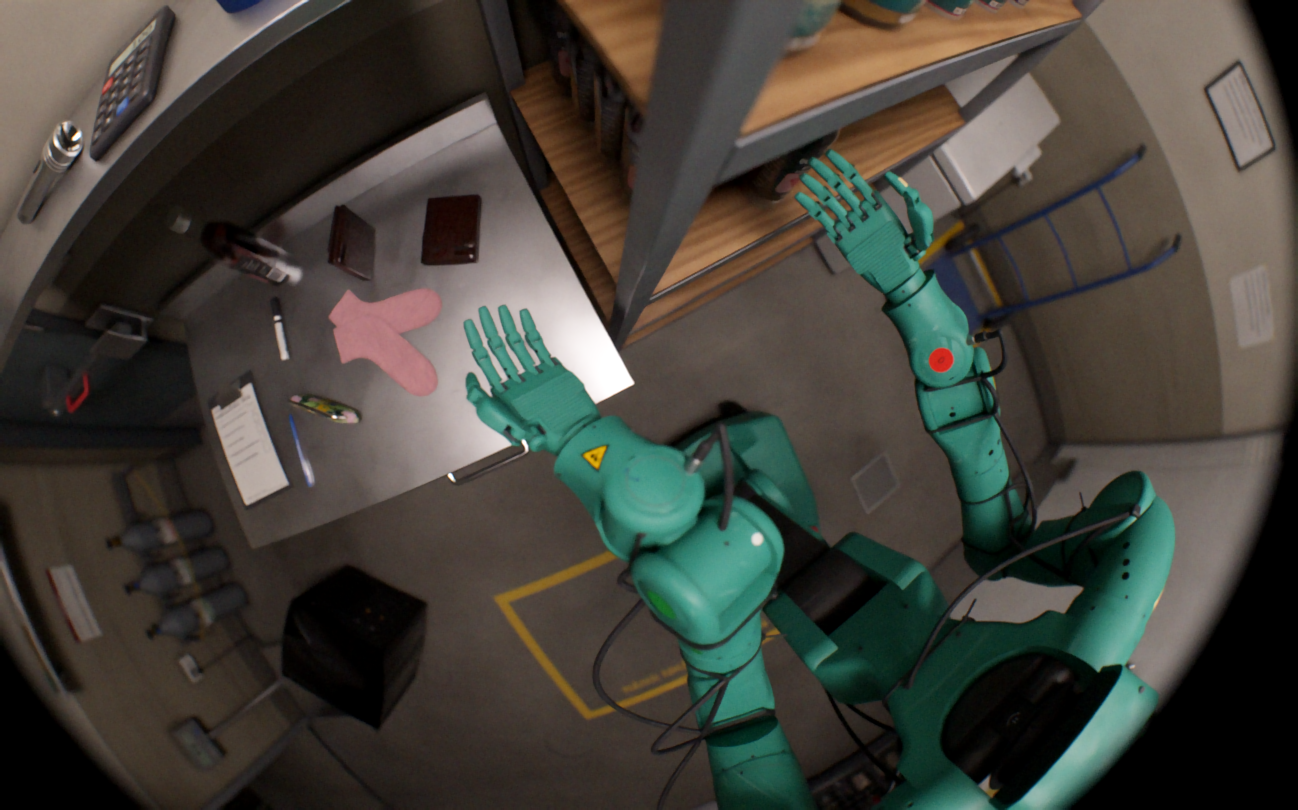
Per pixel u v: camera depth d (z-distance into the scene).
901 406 1.511
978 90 0.902
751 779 0.200
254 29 0.206
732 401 1.431
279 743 0.765
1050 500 1.056
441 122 0.684
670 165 0.207
